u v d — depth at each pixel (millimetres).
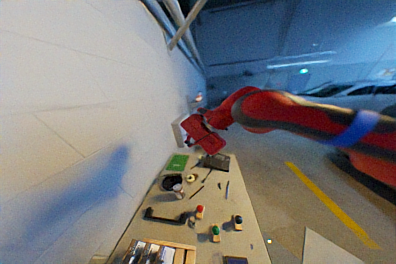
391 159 111
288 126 151
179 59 1303
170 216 498
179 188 524
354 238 870
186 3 4309
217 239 401
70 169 293
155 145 725
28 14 230
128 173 491
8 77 206
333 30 4587
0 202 196
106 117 394
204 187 631
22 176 219
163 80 862
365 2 4049
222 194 582
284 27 4720
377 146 115
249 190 1334
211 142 316
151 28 704
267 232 945
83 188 321
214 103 7343
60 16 278
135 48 552
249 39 5110
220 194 583
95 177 354
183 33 885
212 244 399
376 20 4275
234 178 677
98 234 359
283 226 976
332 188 1280
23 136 221
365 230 911
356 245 833
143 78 611
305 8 4322
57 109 270
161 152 807
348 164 1614
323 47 4949
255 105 164
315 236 490
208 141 319
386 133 112
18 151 215
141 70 595
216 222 463
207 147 317
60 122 274
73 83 302
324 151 1947
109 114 405
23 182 220
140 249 310
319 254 439
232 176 693
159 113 787
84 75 329
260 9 4492
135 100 544
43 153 246
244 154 2038
